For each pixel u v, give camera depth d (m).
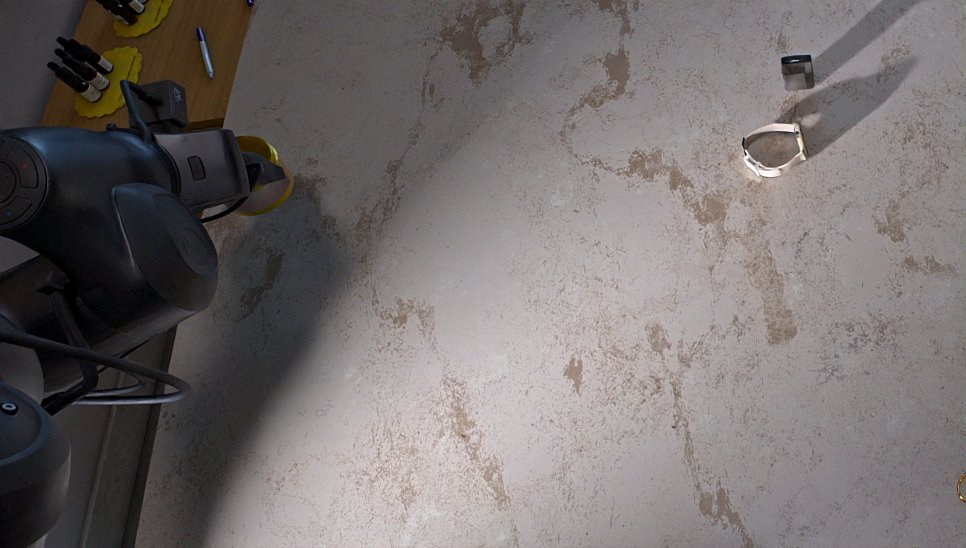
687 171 0.981
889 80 1.041
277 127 1.003
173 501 0.803
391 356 0.876
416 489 0.816
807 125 1.010
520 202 0.960
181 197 0.670
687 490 0.823
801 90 1.033
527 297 0.909
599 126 1.007
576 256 0.931
